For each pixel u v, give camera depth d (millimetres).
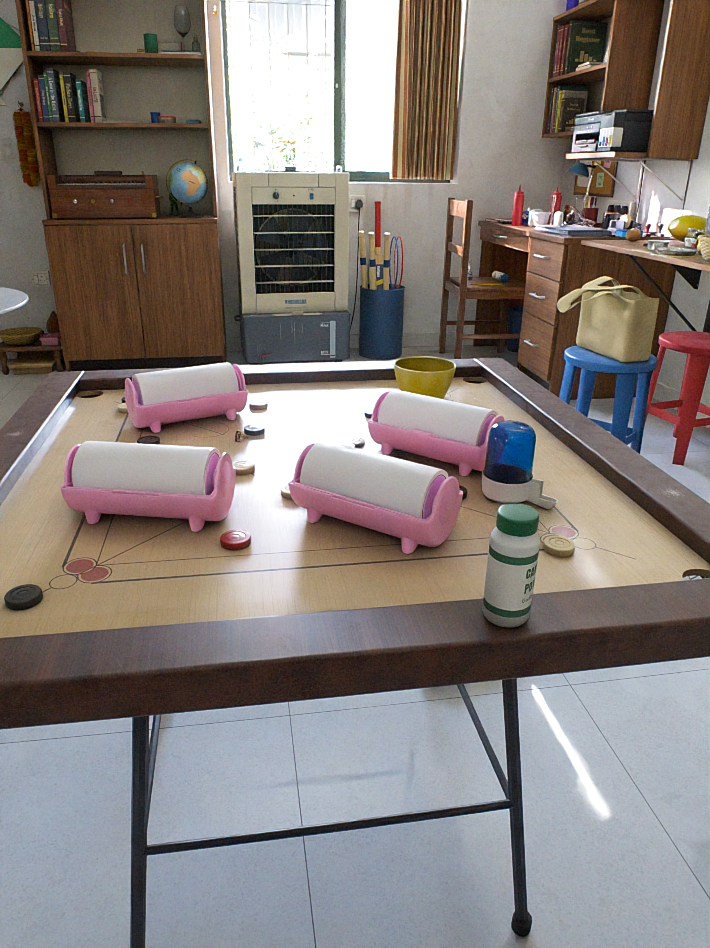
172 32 3376
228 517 759
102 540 709
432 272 4087
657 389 3281
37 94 3177
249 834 838
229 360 3901
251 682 509
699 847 1087
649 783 1206
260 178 3316
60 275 3403
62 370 3642
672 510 739
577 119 3164
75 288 3440
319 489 720
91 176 3465
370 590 629
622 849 1085
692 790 1191
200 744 1283
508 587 526
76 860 1058
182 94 3496
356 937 956
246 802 1164
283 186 3353
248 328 3528
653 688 1434
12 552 684
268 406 1119
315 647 520
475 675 541
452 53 3677
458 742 1294
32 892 1008
